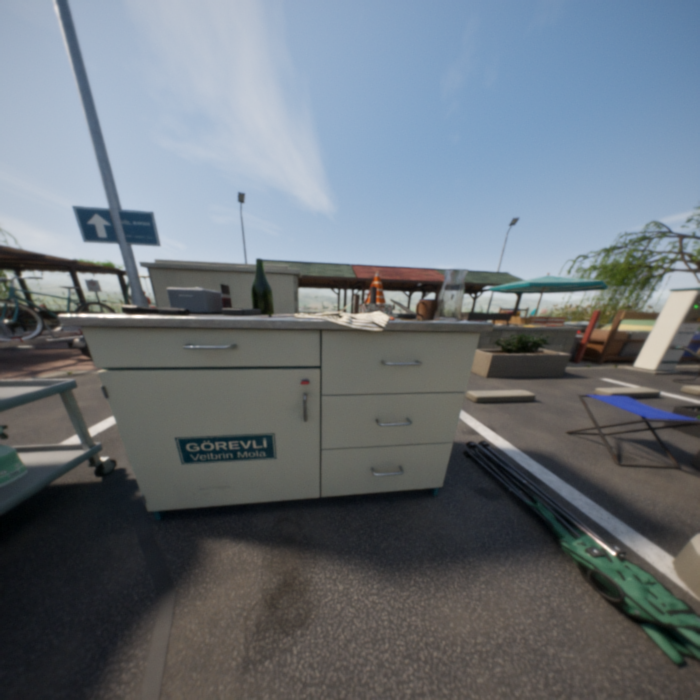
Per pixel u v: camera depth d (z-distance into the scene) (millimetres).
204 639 521
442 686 463
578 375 2946
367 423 753
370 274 6604
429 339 676
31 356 3239
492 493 966
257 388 662
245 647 510
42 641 511
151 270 2703
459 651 512
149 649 503
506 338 3304
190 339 592
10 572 640
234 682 462
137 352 586
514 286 4680
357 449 786
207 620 552
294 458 765
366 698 447
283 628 542
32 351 3576
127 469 1053
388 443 794
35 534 747
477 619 566
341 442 767
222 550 713
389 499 922
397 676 474
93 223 1901
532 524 827
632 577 596
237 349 616
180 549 712
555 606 595
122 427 651
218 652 501
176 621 549
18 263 6408
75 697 440
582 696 455
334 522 816
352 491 851
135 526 782
